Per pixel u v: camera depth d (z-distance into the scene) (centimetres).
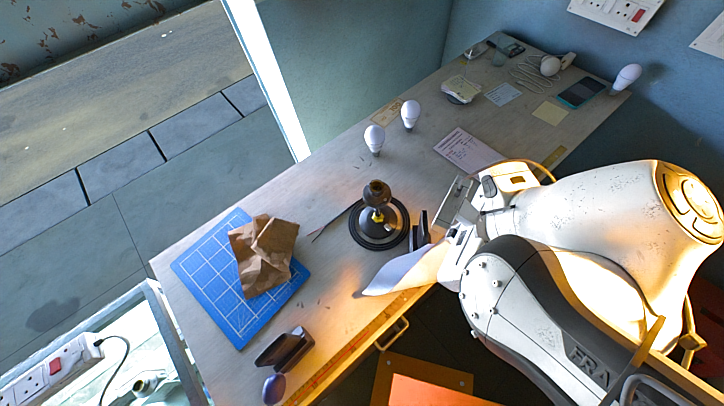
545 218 27.7
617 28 79.9
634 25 76.9
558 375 16.9
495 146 81.1
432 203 73.3
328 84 102.7
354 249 68.4
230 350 59.2
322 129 116.6
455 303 145.5
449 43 131.4
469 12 115.0
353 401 127.8
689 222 19.2
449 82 90.3
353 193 76.4
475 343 136.0
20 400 53.8
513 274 20.4
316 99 103.7
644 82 85.7
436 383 128.0
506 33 108.6
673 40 75.9
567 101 86.7
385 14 98.8
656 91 84.9
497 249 22.5
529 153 79.1
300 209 75.0
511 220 31.7
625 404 13.0
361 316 60.8
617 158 104.9
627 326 20.4
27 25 65.0
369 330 59.2
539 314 18.3
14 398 54.1
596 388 15.1
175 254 70.9
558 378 16.9
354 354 57.3
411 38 115.6
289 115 109.4
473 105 89.7
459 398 59.3
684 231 19.2
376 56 109.3
